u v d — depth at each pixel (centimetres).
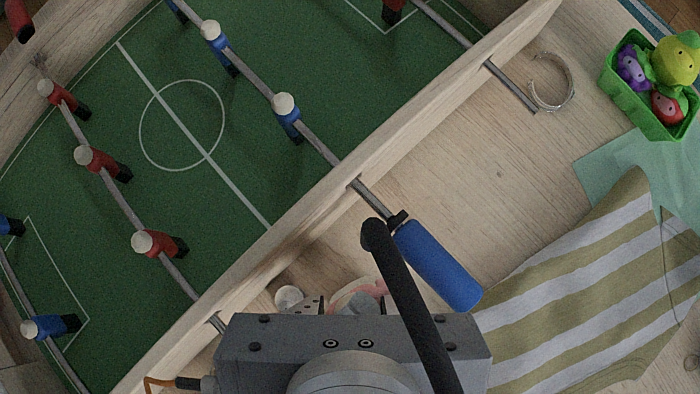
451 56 38.0
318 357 18.1
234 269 26.5
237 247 34.7
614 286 38.4
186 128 35.8
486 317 36.3
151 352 25.4
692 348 38.6
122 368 32.6
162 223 34.6
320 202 27.4
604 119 41.4
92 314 33.1
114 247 34.1
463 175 39.7
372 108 36.9
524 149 40.3
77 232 34.0
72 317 31.5
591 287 37.5
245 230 35.0
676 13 108.2
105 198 34.6
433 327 10.0
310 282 37.7
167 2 32.1
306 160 36.0
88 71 36.1
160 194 34.9
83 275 33.5
